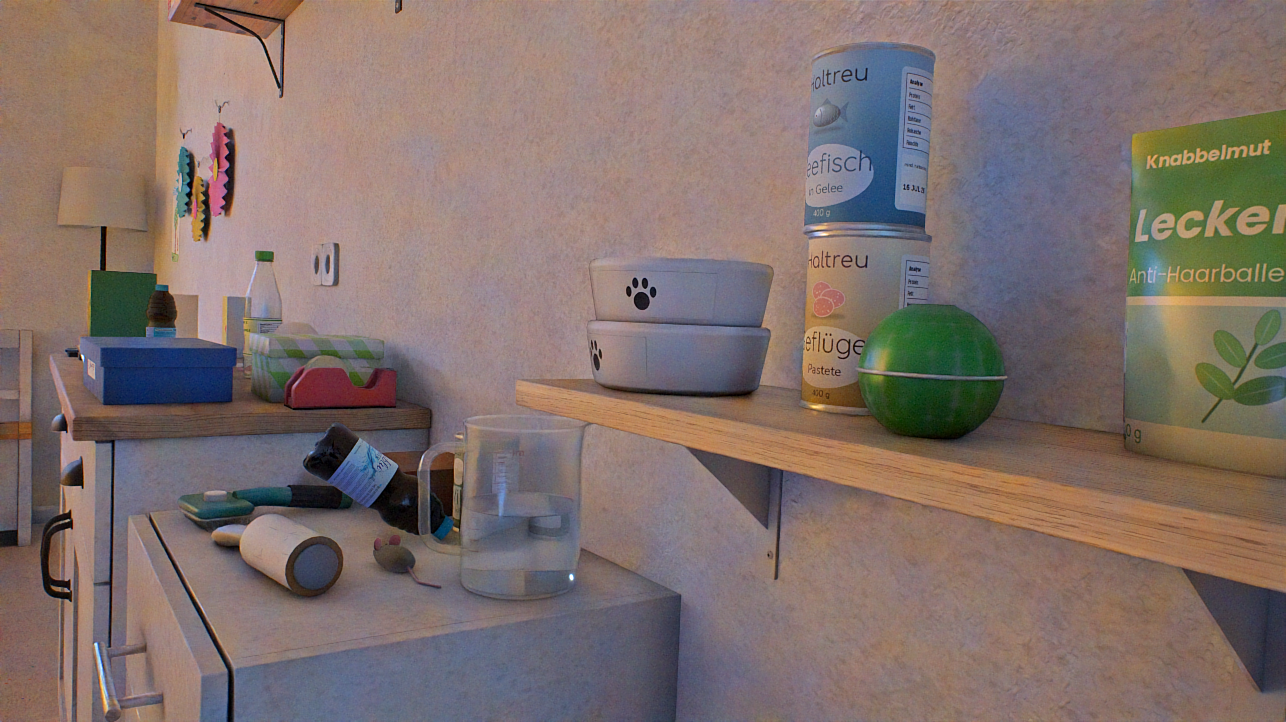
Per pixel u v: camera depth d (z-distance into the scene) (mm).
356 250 1672
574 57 1012
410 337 1434
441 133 1335
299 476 1261
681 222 844
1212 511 291
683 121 843
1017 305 558
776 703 732
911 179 539
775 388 714
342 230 1747
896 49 531
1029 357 551
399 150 1484
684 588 835
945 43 603
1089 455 409
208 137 3041
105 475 1135
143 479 1156
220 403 1299
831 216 545
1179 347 401
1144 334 419
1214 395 387
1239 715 451
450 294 1301
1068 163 531
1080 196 525
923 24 618
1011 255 562
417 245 1412
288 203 2107
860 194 536
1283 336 367
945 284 602
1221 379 385
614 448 936
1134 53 500
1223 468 386
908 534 625
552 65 1054
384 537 994
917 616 618
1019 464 373
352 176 1696
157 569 851
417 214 1413
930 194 612
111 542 1170
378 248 1568
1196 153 414
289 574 773
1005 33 566
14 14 3934
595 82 974
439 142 1341
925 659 612
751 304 627
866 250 535
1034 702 546
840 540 677
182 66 3565
